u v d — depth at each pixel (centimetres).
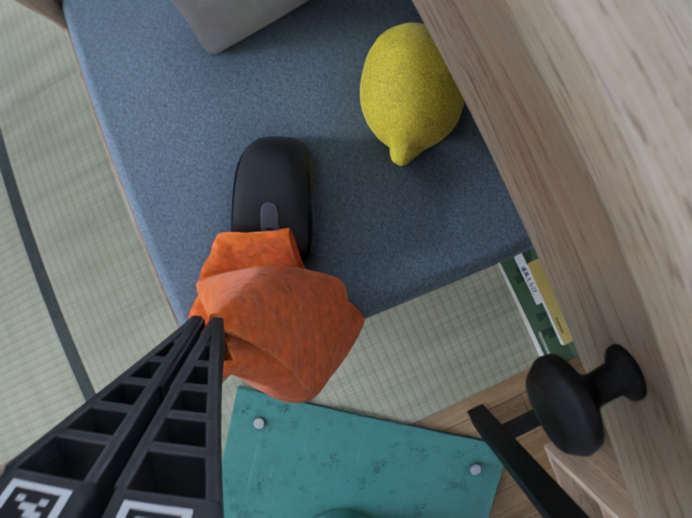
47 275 80.8
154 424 11.7
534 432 78.6
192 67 37.4
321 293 29.2
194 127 37.2
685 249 7.7
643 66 7.8
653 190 7.9
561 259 15.9
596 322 15.1
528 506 78.3
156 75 37.4
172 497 9.5
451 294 79.4
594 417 12.4
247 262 35.2
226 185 37.1
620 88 7.8
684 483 12.6
